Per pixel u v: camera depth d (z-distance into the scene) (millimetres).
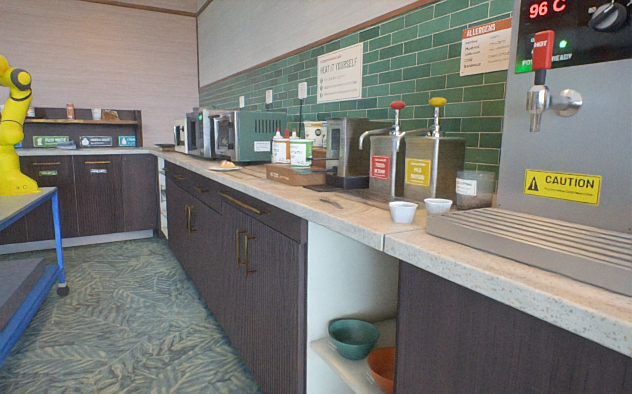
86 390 1644
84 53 3910
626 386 436
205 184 2085
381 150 1147
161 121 4344
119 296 2573
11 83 2132
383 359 1037
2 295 1824
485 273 537
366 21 1712
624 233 615
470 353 622
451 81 1334
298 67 2305
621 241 570
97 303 2467
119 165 3689
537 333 522
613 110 625
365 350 1077
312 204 1014
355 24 1806
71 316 2293
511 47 768
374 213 909
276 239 1285
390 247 710
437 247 645
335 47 1946
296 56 2318
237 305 1715
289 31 2399
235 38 3284
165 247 3653
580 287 483
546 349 513
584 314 429
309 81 2199
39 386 1667
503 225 670
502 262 573
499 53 1167
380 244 735
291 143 1369
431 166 981
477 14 1229
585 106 660
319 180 1379
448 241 681
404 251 678
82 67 3919
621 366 439
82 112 3953
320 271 1172
